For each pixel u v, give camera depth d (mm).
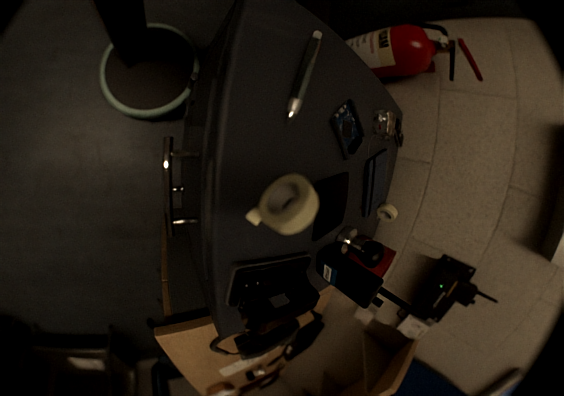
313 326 575
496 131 163
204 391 376
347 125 206
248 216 163
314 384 624
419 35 190
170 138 158
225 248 159
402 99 372
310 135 179
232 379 448
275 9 107
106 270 649
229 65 111
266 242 189
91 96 429
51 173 386
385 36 248
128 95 421
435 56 249
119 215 659
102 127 510
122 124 566
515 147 125
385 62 292
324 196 217
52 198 407
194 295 345
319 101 172
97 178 553
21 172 259
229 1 590
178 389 655
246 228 167
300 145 175
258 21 105
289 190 156
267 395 763
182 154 172
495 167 177
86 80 385
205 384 356
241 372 458
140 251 765
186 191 431
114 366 524
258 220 171
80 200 513
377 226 442
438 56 241
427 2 236
